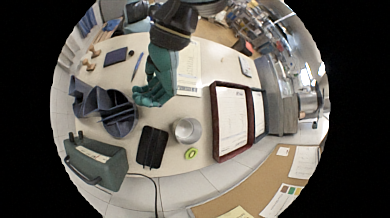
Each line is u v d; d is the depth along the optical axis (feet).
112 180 0.276
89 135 0.532
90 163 0.212
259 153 1.174
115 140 0.694
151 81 0.710
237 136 1.188
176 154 0.920
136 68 0.835
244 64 1.497
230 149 1.120
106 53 0.664
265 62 1.702
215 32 4.999
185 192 0.675
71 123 0.723
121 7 0.917
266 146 1.308
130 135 0.773
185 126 0.982
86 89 0.447
